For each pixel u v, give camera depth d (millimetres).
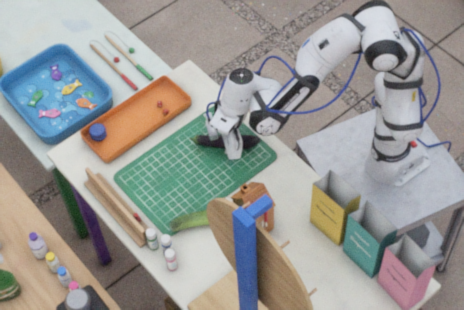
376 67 2125
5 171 2507
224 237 2005
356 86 3641
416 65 2210
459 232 2842
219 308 2231
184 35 3869
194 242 2379
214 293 2258
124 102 2656
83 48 3062
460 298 3027
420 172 2682
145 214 2437
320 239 2365
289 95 2224
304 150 2758
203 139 2538
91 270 3171
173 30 3892
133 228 2381
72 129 2806
